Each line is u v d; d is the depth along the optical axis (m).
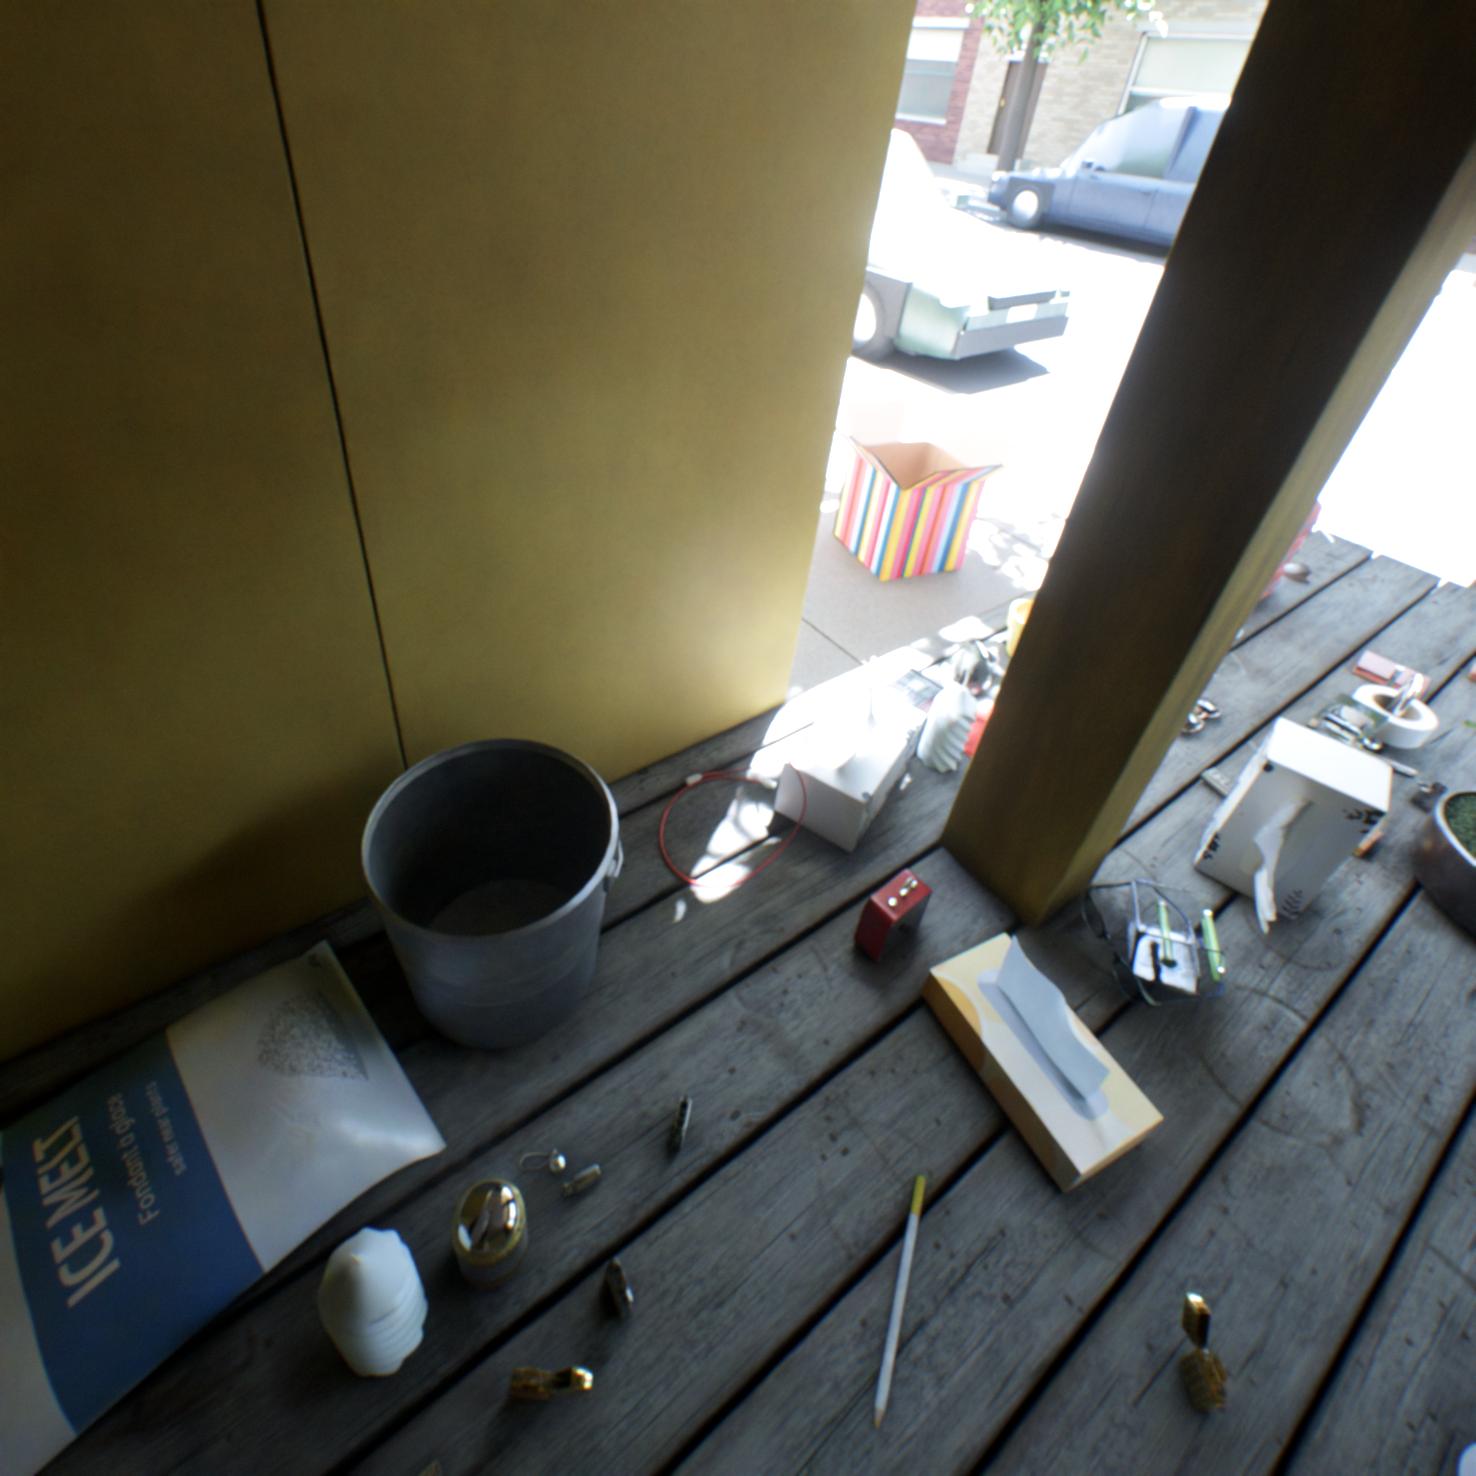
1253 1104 1.625
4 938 0.776
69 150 0.522
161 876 0.844
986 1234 0.775
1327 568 1.950
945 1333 0.712
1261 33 0.608
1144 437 0.764
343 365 0.689
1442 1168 0.863
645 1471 0.630
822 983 0.976
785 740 1.323
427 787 0.919
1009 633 1.547
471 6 0.610
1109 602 0.841
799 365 1.008
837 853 1.140
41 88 0.500
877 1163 0.819
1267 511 0.697
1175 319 0.713
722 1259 0.745
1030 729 0.972
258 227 0.603
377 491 0.765
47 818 0.740
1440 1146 0.870
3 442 0.579
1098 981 1.004
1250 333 0.669
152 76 0.527
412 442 0.761
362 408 0.717
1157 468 0.762
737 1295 0.724
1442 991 1.025
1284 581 1.881
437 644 0.900
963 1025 0.907
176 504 0.668
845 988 0.973
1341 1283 0.762
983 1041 0.879
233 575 0.726
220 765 0.817
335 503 0.747
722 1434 0.650
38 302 0.551
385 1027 0.898
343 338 0.678
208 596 0.722
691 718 1.265
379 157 0.626
